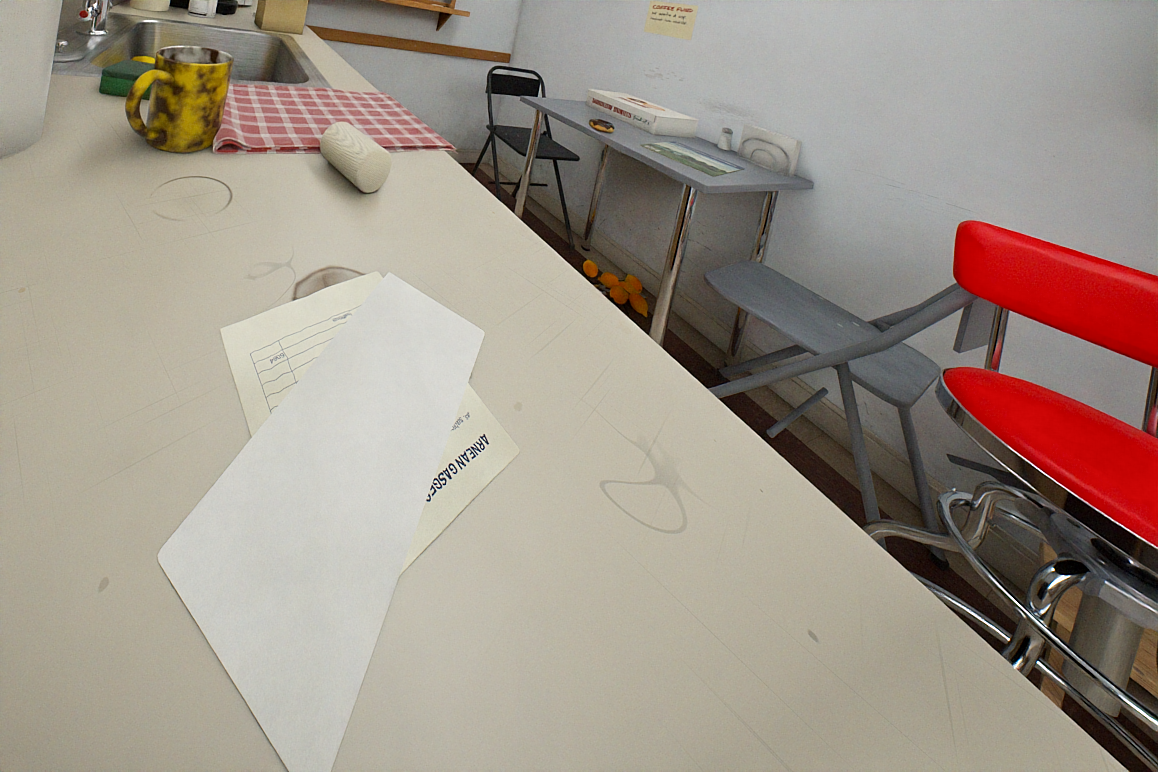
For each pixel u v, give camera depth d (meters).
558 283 0.317
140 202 0.316
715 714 0.126
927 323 0.803
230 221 0.314
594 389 0.231
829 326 1.040
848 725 0.129
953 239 1.088
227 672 0.117
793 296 1.142
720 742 0.121
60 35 0.720
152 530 0.142
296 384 0.200
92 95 0.499
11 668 0.111
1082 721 0.742
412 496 0.165
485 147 2.161
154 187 0.338
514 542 0.158
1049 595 0.534
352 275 0.282
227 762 0.104
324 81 0.757
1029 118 1.016
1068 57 0.982
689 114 1.722
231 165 0.398
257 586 0.133
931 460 1.066
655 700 0.127
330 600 0.133
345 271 0.285
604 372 0.243
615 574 0.154
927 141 1.152
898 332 0.831
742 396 1.304
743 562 0.165
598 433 0.206
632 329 0.283
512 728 0.117
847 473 1.119
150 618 0.123
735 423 0.227
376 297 0.264
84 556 0.133
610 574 0.154
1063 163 0.967
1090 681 0.545
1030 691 0.145
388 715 0.115
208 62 0.465
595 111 1.773
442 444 0.186
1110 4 0.946
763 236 1.373
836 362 0.898
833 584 0.164
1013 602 0.548
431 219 0.372
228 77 0.429
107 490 0.150
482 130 2.782
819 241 1.314
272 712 0.112
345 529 0.151
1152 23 0.900
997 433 0.576
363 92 0.731
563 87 2.347
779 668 0.138
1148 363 0.623
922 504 0.970
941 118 1.136
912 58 1.200
